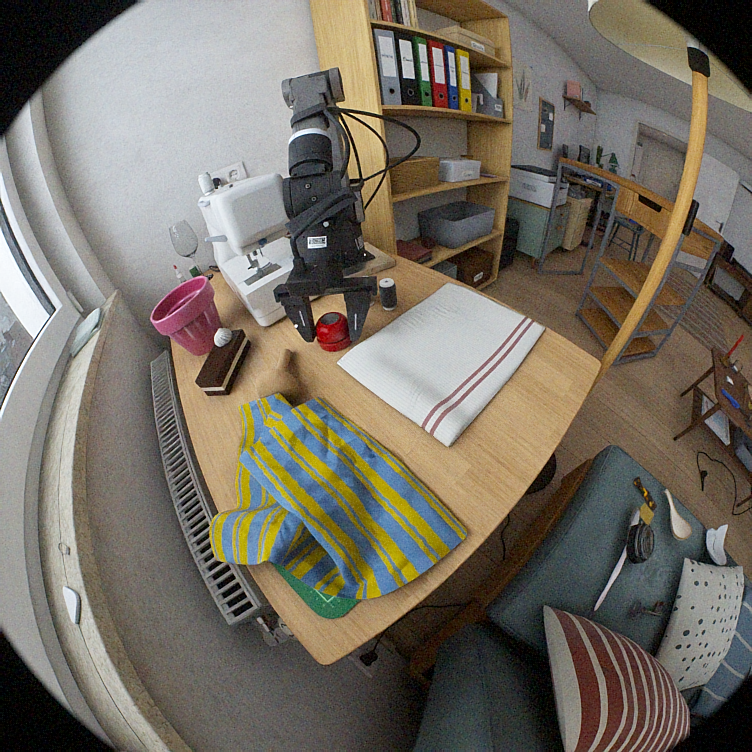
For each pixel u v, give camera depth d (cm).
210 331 44.1
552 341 39.8
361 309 37.2
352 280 35.3
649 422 98.8
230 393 39.2
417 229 133.9
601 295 124.8
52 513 9.9
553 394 33.6
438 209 130.4
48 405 19.9
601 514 46.9
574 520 48.4
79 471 14.8
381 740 15.2
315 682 24.5
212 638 18.9
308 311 38.1
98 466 21.9
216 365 37.7
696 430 88.0
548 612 33.6
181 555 28.3
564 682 13.7
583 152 172.1
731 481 60.9
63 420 18.3
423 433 32.3
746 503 46.9
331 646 17.7
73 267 31.2
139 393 47.5
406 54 38.6
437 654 38.8
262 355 43.7
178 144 41.0
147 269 60.4
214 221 38.0
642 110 105.4
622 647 15.5
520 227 171.1
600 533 44.1
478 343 39.9
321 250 29.7
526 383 35.3
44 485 11.8
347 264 56.3
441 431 30.7
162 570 21.8
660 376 114.4
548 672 28.5
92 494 17.8
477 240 131.0
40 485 11.7
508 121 81.7
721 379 61.0
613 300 121.8
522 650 47.8
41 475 12.6
